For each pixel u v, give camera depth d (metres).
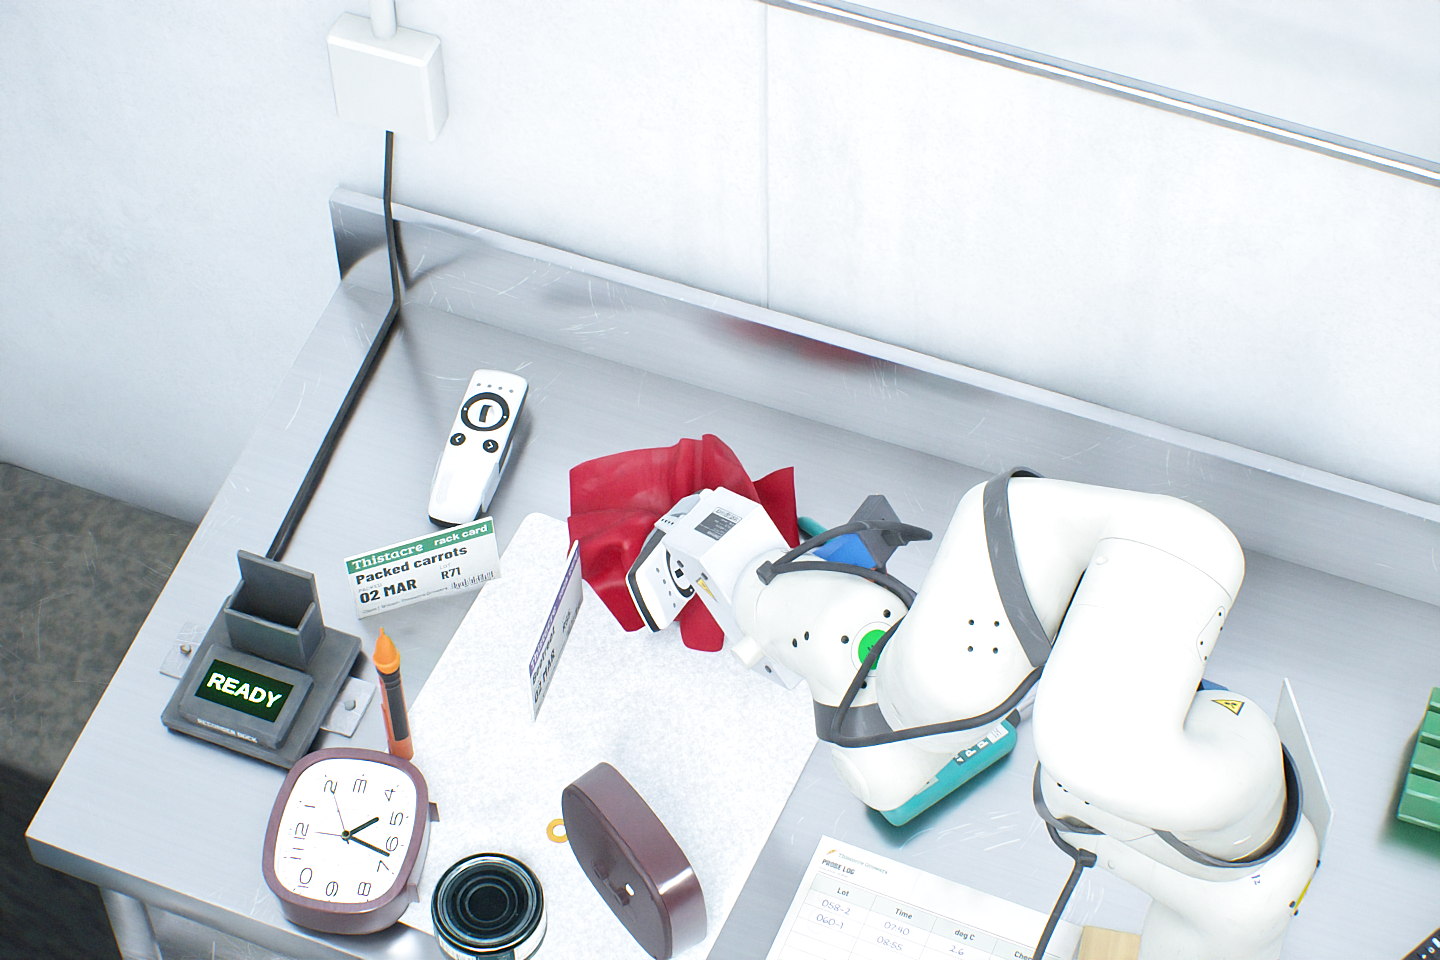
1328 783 2.379
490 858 2.309
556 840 2.354
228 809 2.379
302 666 2.429
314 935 2.312
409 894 2.300
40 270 2.938
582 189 2.560
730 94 2.411
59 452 3.168
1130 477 2.502
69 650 2.888
